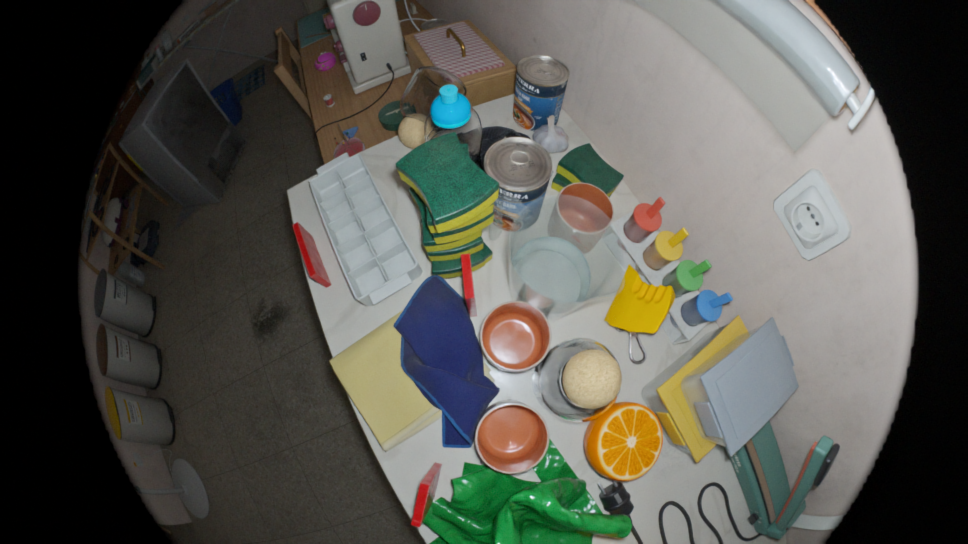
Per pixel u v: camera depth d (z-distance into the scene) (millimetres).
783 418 349
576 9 389
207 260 1393
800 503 219
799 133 205
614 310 421
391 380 404
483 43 613
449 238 350
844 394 224
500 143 404
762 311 351
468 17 701
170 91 836
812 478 202
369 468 1132
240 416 1150
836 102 103
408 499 359
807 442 297
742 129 272
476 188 289
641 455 326
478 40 618
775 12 103
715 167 337
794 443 327
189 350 1224
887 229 131
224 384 1191
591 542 340
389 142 537
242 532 934
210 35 1345
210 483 1001
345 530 1026
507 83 621
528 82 451
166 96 820
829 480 233
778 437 365
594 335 439
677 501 359
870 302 175
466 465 373
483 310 446
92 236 659
